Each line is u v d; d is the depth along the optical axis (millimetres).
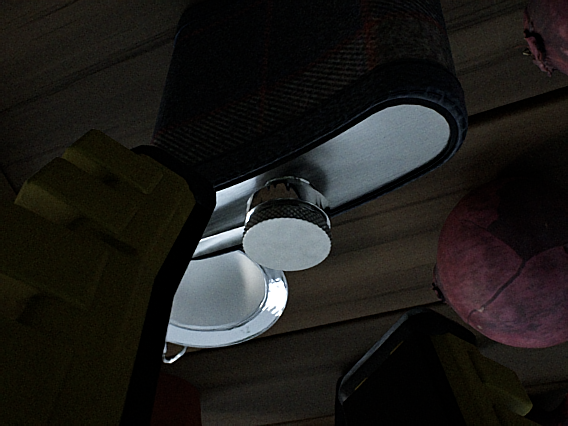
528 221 243
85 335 52
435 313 97
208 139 169
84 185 68
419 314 96
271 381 457
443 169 281
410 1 152
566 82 242
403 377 91
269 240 146
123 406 51
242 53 186
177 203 78
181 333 333
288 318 387
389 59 139
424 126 138
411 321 96
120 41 235
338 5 167
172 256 71
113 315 56
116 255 63
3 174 290
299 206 145
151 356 57
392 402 91
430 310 98
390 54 140
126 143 276
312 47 165
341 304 372
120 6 224
